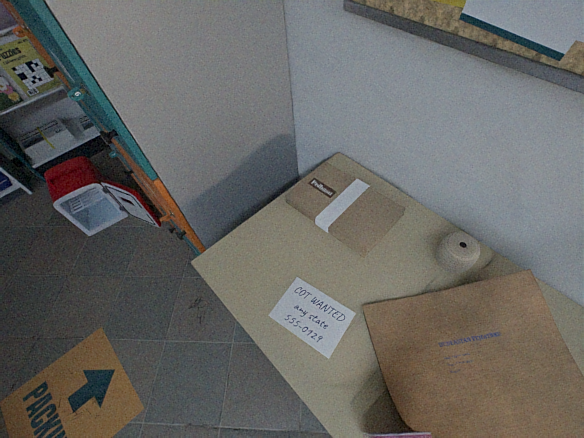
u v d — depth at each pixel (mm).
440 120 602
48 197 2087
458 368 558
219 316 1536
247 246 742
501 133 529
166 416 1303
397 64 598
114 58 552
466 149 597
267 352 600
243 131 871
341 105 788
